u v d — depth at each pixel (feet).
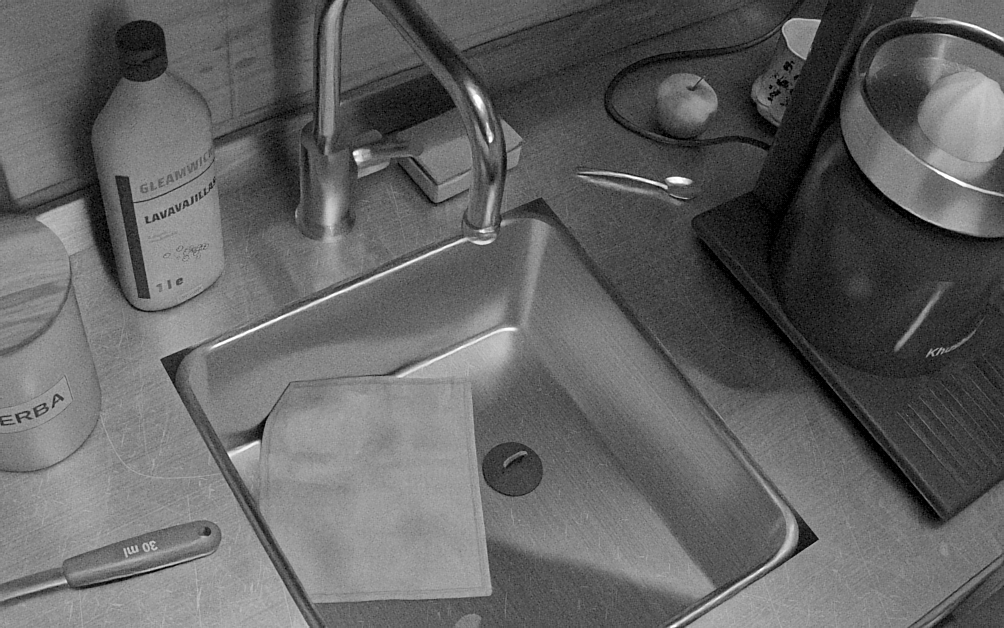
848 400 3.119
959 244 2.765
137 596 2.611
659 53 3.940
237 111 3.184
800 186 3.148
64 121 2.845
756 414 3.127
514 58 3.638
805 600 2.821
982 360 3.244
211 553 2.700
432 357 3.727
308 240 3.279
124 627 2.563
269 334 3.127
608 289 3.316
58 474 2.760
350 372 3.517
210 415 3.244
